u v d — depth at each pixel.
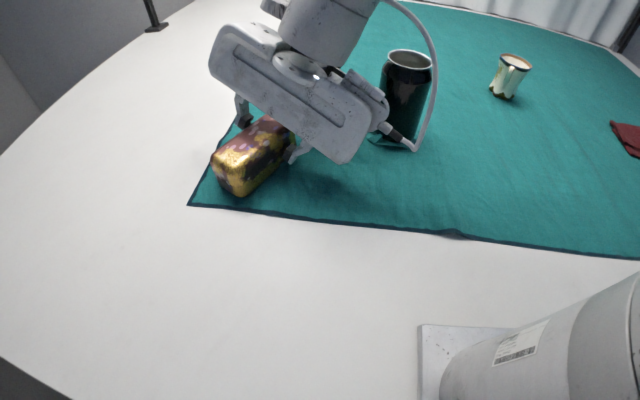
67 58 1.323
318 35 0.212
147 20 1.136
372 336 0.231
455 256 0.278
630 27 0.741
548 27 0.869
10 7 1.030
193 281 0.260
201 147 0.382
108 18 1.124
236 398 0.197
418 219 0.306
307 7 0.201
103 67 0.591
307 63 0.270
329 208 0.315
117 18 1.125
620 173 0.361
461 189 0.333
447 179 0.337
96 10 1.087
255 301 0.250
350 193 0.329
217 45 0.260
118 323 0.228
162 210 0.313
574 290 0.246
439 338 0.217
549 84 0.541
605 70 0.660
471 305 0.245
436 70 0.229
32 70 1.399
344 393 0.202
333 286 0.260
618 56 0.794
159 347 0.218
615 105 0.514
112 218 0.304
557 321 0.105
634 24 0.716
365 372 0.212
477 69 0.554
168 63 0.570
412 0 0.960
